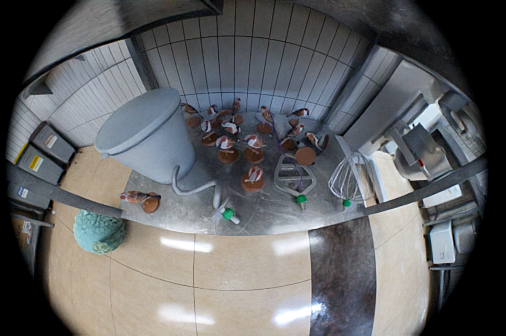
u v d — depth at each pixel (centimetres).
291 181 43.7
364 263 39.9
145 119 18.9
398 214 55.7
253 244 49.4
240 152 49.1
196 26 24.3
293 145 52.7
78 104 30.1
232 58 39.6
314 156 41.8
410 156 23.8
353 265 40.6
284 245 49.5
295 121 63.3
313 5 13.5
